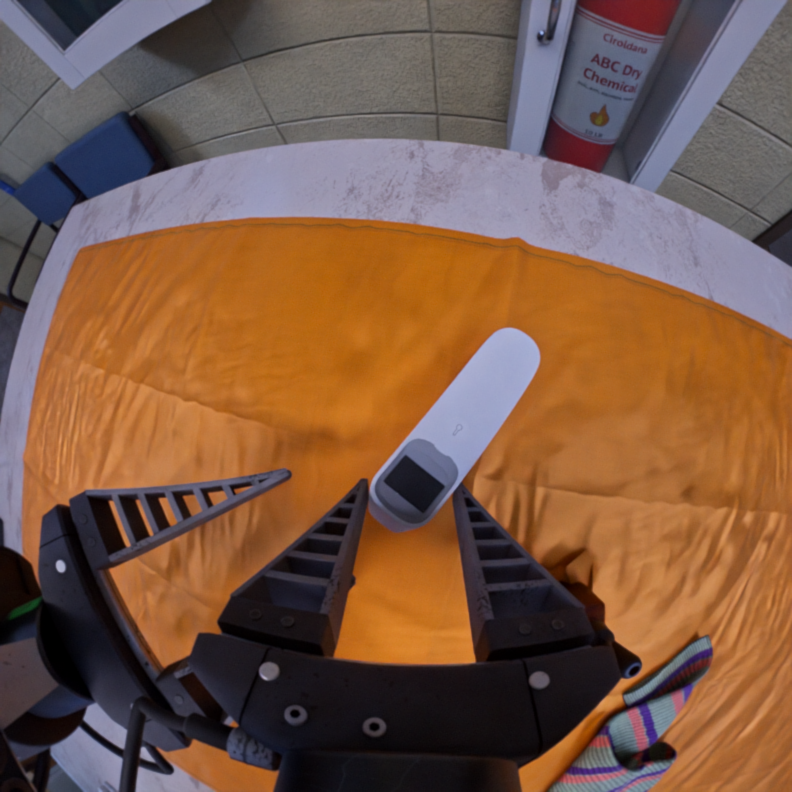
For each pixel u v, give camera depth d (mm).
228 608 81
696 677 122
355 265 239
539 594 98
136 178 621
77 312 295
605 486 189
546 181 234
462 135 573
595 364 204
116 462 243
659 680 141
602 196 226
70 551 82
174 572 217
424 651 184
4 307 1183
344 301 235
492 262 225
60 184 592
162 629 208
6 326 1232
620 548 179
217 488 133
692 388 189
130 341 263
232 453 227
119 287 283
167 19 178
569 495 192
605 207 223
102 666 65
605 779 107
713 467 176
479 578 104
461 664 74
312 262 245
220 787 162
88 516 94
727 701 120
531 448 201
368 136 622
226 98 487
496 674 62
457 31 318
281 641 76
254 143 654
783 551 143
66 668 55
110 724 189
